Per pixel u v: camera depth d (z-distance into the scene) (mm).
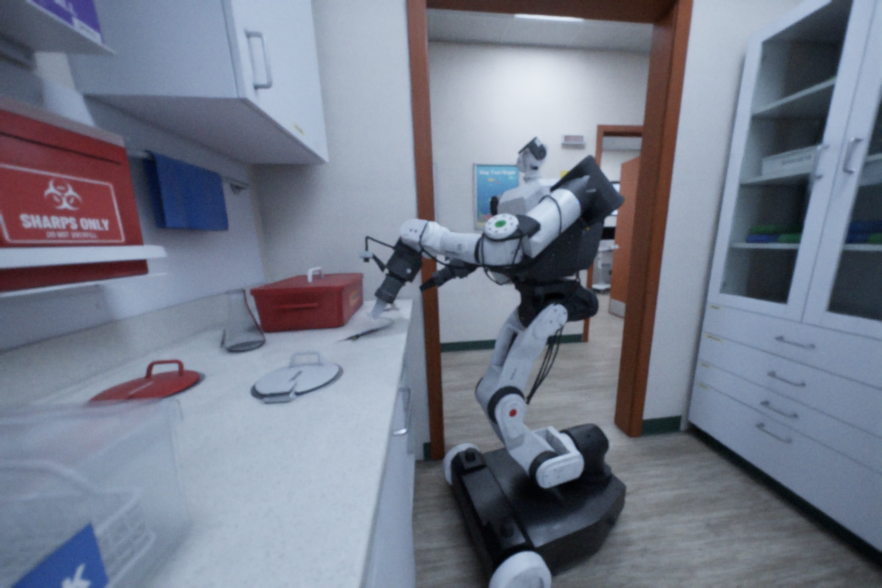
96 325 591
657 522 1191
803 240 1129
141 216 696
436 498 1327
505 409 951
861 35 957
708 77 1336
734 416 1421
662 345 1607
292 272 1286
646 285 1507
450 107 2593
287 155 1028
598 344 3165
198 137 836
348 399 481
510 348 1068
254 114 698
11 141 396
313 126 1001
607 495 1126
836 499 1072
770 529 1152
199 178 798
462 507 1183
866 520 1000
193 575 229
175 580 226
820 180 1072
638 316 1569
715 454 1550
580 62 2650
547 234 666
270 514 280
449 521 1217
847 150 975
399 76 1181
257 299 829
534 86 2644
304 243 1267
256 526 268
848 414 1030
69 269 457
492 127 2671
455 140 2655
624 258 4017
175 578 228
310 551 245
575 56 2635
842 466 1052
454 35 2423
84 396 512
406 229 778
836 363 1054
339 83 1160
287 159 1076
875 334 959
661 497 1304
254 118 720
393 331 837
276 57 759
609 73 2701
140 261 572
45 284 429
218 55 598
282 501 293
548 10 1277
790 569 1014
